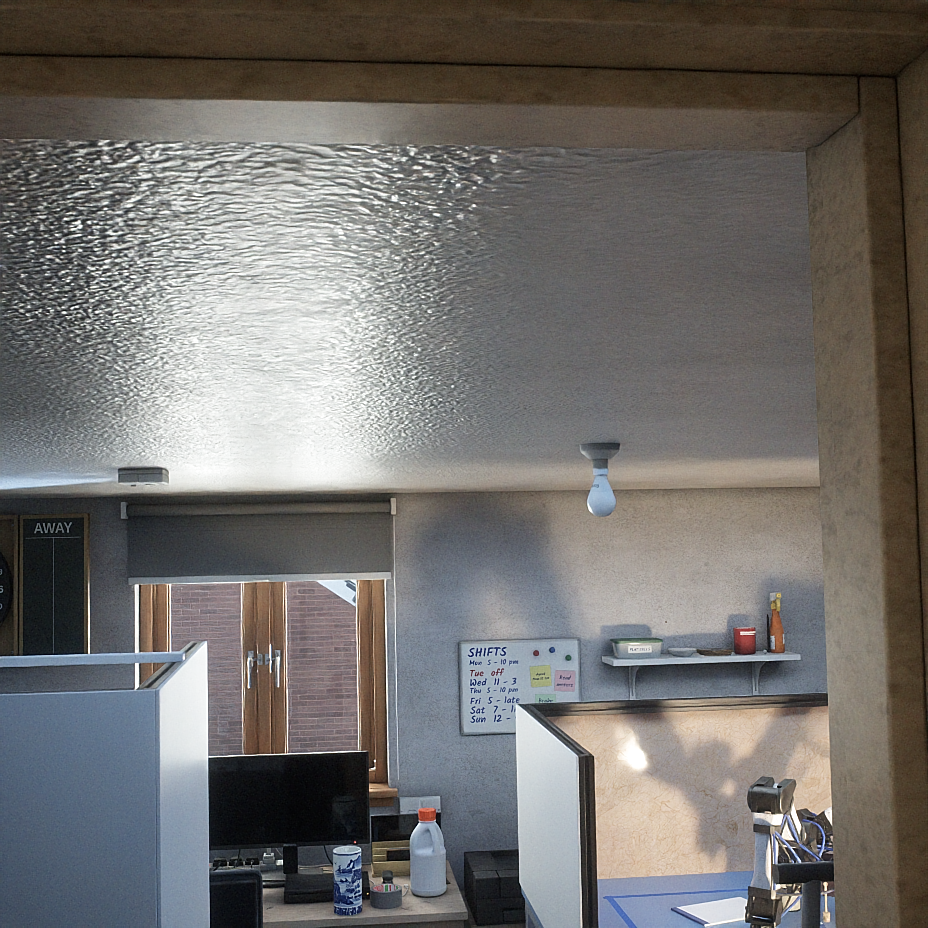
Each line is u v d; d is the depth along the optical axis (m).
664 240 0.808
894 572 0.345
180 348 1.196
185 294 0.946
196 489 3.900
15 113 0.340
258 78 0.335
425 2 0.313
